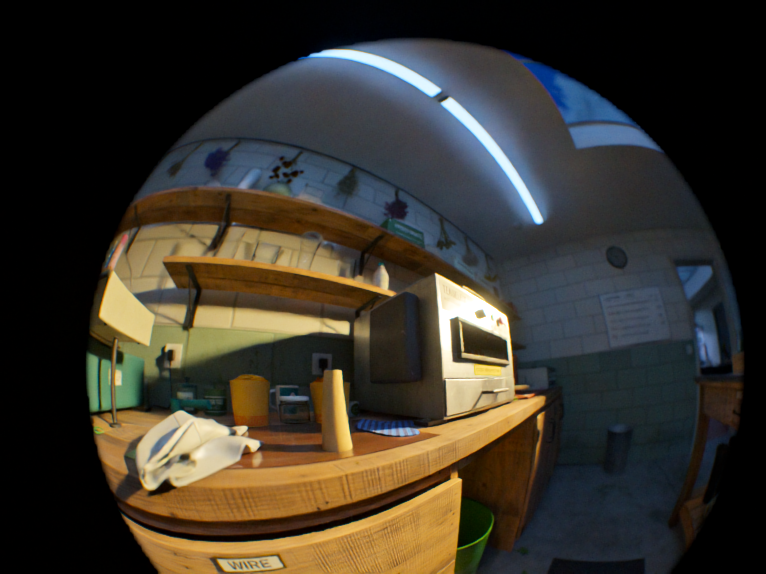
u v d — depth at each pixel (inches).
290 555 4.13
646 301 34.93
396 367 18.67
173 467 2.07
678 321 22.28
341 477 6.73
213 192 8.06
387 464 8.31
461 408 18.60
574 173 23.77
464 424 16.57
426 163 34.75
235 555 2.43
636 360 41.44
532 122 12.64
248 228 19.24
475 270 72.13
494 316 26.24
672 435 22.58
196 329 14.86
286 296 24.66
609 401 50.60
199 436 4.33
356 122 17.94
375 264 38.81
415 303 19.08
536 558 20.80
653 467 24.67
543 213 47.72
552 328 71.73
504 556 24.79
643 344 38.56
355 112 14.60
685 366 20.28
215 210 11.33
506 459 31.34
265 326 23.44
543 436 32.61
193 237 11.36
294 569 3.91
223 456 5.06
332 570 5.04
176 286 10.47
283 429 13.18
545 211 46.31
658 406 31.28
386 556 7.18
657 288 28.95
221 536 6.43
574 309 63.25
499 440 18.17
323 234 27.71
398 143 27.00
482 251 81.02
